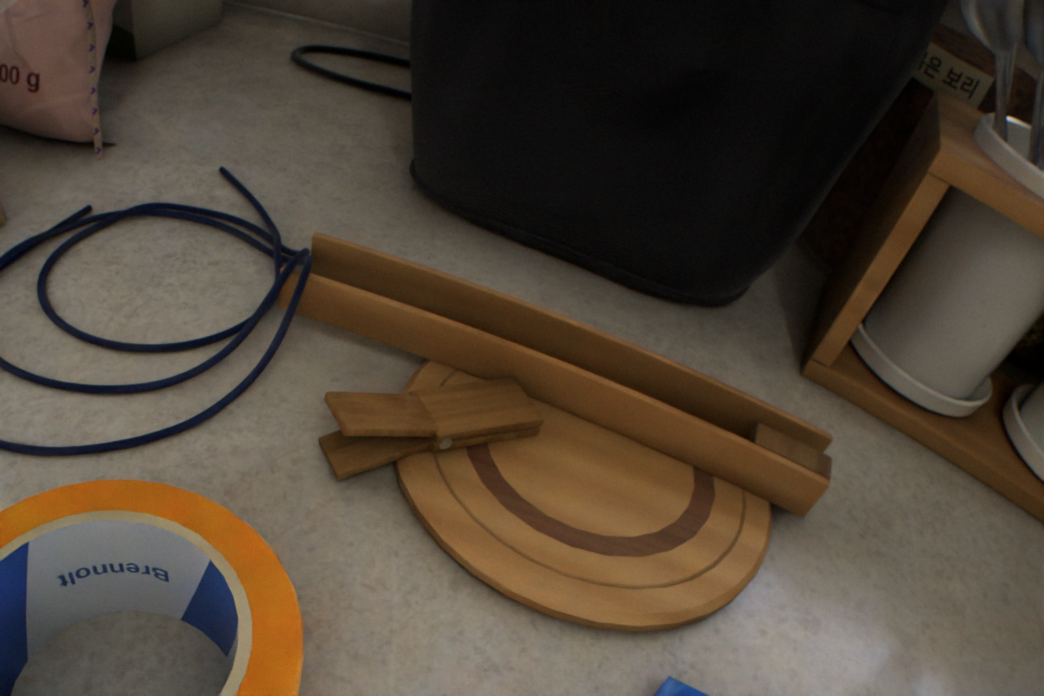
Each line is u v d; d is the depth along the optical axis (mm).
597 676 260
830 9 217
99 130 315
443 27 298
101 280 349
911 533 295
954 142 229
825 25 220
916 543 293
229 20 513
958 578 286
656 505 281
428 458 287
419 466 285
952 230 260
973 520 302
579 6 264
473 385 293
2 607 229
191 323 334
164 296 343
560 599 261
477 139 330
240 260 357
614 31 259
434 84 326
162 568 241
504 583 266
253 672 203
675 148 290
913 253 287
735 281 328
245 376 319
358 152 411
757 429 275
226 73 462
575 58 279
